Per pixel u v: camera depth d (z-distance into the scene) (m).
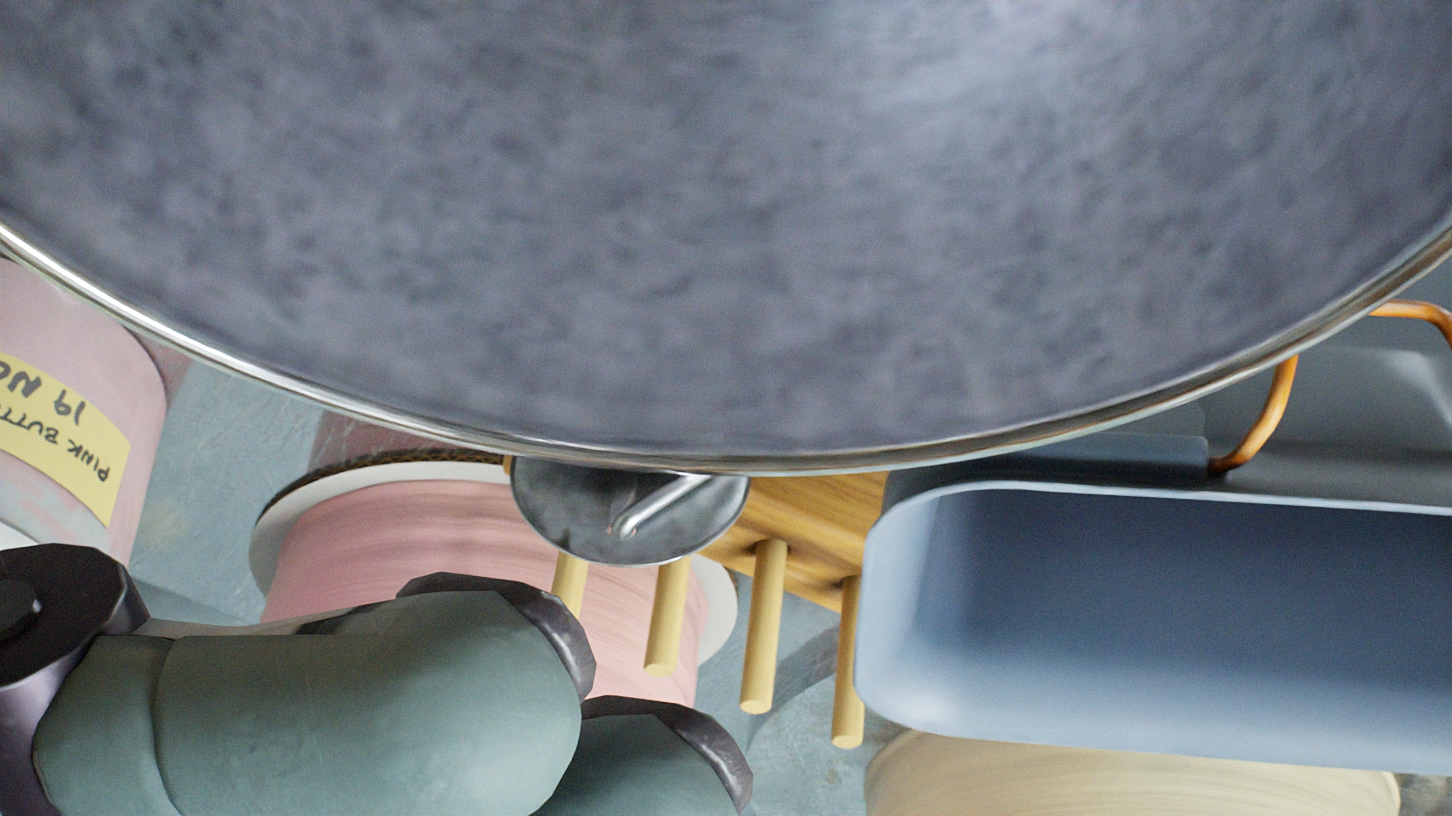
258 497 0.747
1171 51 0.368
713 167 0.400
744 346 0.377
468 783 0.095
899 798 0.810
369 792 0.095
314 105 0.381
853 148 0.398
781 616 0.783
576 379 0.373
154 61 0.359
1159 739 0.563
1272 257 0.331
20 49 0.336
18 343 0.628
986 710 0.565
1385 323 0.526
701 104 0.409
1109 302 0.352
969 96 0.394
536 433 0.365
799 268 0.385
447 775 0.094
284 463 0.727
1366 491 0.474
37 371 0.627
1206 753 0.563
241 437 0.716
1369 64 0.324
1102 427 0.345
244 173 0.366
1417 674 0.562
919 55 0.405
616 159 0.400
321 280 0.366
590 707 0.115
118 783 0.099
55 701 0.099
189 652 0.099
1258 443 0.466
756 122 0.406
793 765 0.857
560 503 0.371
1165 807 0.742
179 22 0.366
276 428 0.710
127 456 0.655
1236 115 0.349
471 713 0.094
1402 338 0.522
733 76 0.412
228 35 0.373
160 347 0.677
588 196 0.394
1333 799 0.766
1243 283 0.334
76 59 0.346
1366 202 0.317
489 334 0.374
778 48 0.415
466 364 0.370
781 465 0.363
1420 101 0.310
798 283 0.383
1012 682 0.565
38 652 0.100
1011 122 0.386
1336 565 0.582
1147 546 0.586
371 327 0.367
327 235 0.371
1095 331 0.351
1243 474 0.480
